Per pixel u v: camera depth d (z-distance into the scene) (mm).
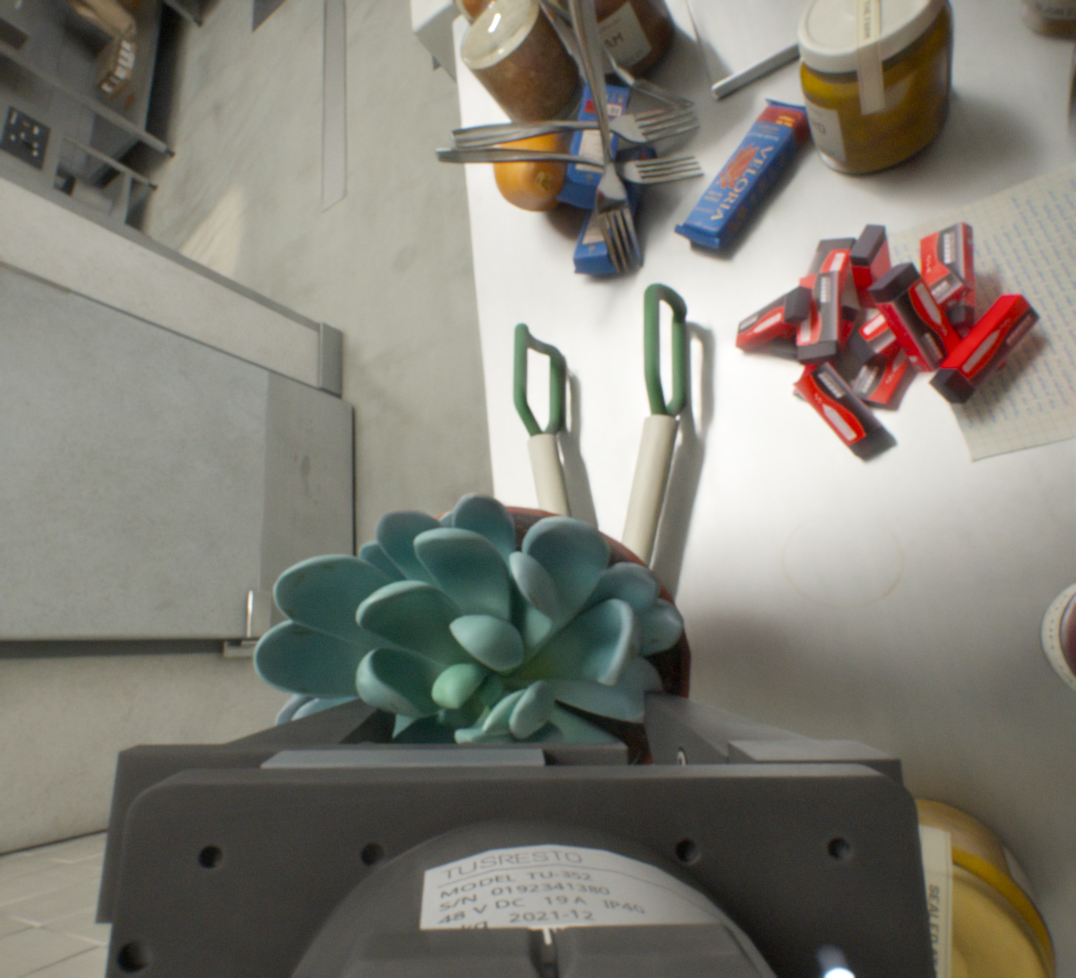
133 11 3741
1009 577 303
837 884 78
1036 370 315
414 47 2303
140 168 3612
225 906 74
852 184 392
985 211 345
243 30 3247
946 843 239
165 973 73
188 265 1688
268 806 77
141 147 3688
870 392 346
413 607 164
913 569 325
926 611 318
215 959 73
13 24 2785
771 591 361
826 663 337
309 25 2831
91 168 3465
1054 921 267
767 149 405
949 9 312
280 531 1620
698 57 482
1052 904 269
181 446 1453
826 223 395
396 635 168
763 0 447
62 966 581
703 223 418
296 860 76
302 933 74
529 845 70
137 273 1557
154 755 92
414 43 2309
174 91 3603
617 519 427
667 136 461
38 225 1387
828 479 358
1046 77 345
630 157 465
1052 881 270
